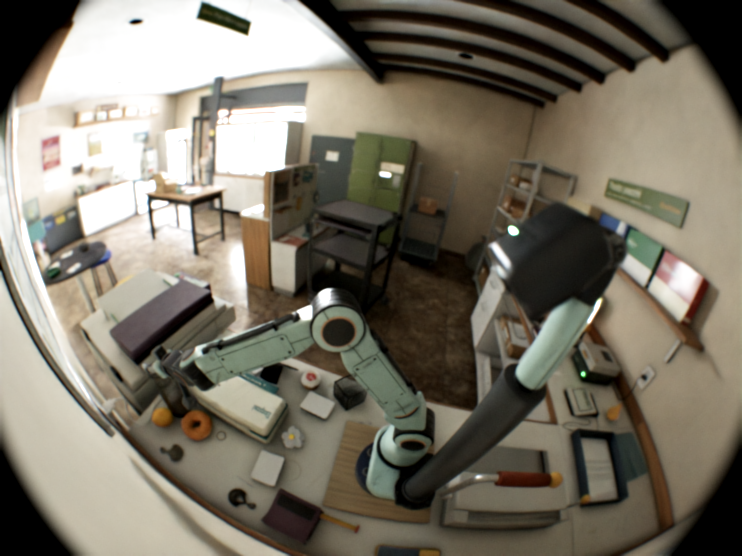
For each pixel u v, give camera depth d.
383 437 0.483
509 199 2.834
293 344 0.298
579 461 0.556
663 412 0.509
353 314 0.289
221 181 4.569
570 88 1.625
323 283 2.722
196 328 0.820
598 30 0.612
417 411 0.378
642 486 0.370
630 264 0.952
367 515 0.460
